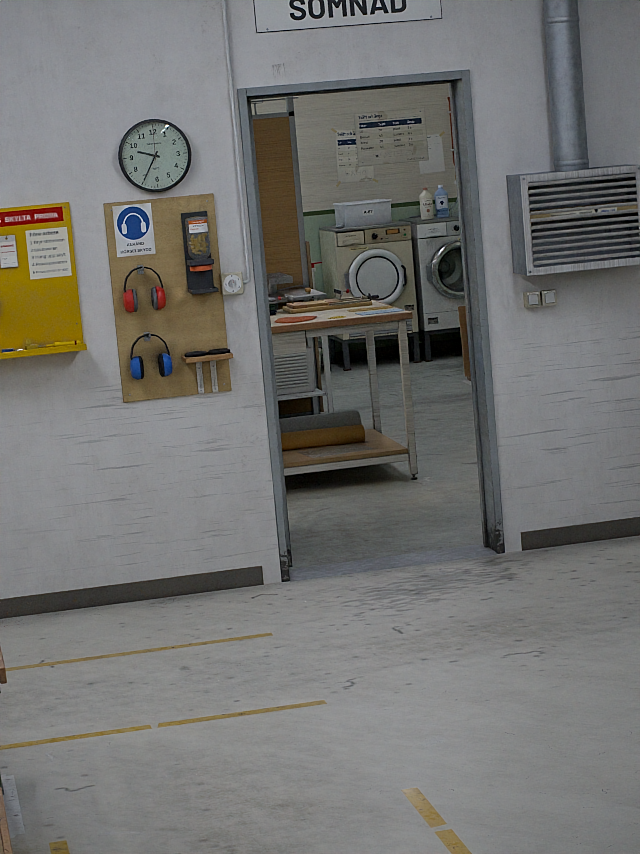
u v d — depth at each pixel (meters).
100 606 8.567
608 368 8.908
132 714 6.940
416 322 15.703
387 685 7.025
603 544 8.912
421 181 16.208
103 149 8.336
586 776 5.910
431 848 5.444
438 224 15.631
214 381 8.531
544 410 8.873
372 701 6.850
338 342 16.244
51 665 7.676
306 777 6.121
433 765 6.130
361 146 16.066
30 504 8.470
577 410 8.904
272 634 7.854
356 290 15.524
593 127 8.748
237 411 8.596
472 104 8.626
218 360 8.538
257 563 8.702
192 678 7.328
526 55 8.646
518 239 8.628
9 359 8.372
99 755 6.513
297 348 10.623
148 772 6.298
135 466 8.539
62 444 8.464
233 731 6.648
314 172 16.023
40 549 8.503
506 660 7.208
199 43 8.358
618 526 9.003
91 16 8.255
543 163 8.724
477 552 8.949
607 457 8.962
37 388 8.412
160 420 8.534
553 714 6.531
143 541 8.588
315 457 10.802
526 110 8.678
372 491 10.620
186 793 6.068
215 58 8.380
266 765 6.268
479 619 7.811
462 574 8.579
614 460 8.970
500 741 6.303
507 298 8.772
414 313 15.690
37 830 5.853
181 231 8.435
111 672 7.504
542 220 8.546
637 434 8.976
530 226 8.539
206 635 7.928
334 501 10.437
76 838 5.759
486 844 5.438
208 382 8.542
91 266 8.390
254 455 8.636
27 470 8.448
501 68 8.631
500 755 6.168
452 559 8.869
